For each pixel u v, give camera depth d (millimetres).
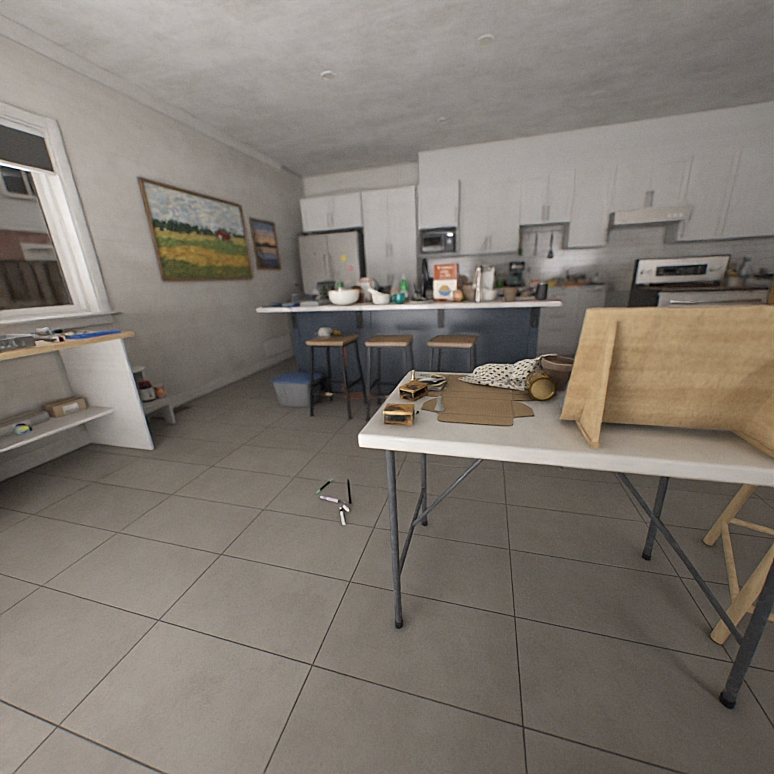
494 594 1232
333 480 1978
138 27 2160
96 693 985
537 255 4837
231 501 1829
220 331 3862
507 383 1174
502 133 4070
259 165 4394
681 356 700
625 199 4126
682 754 808
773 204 3789
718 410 760
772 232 3856
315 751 843
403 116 3523
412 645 1074
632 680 957
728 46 2622
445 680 978
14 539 1620
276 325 4889
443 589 1261
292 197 5152
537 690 944
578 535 1487
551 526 1546
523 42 2468
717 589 1212
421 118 3586
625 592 1217
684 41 2539
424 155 4564
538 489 1812
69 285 2570
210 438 2595
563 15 2224
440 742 848
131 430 2447
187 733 887
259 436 2591
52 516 1774
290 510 1735
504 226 4559
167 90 2865
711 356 686
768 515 1552
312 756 834
